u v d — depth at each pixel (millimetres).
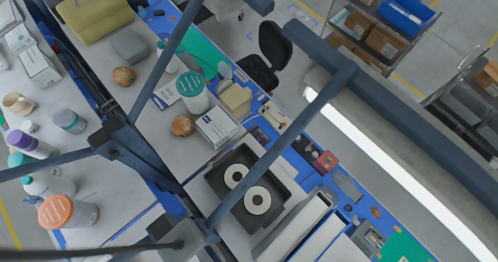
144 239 628
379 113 474
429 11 2103
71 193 947
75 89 1164
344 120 503
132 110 754
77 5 1111
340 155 2631
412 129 437
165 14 2218
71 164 1019
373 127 465
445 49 3240
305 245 592
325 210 626
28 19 1347
